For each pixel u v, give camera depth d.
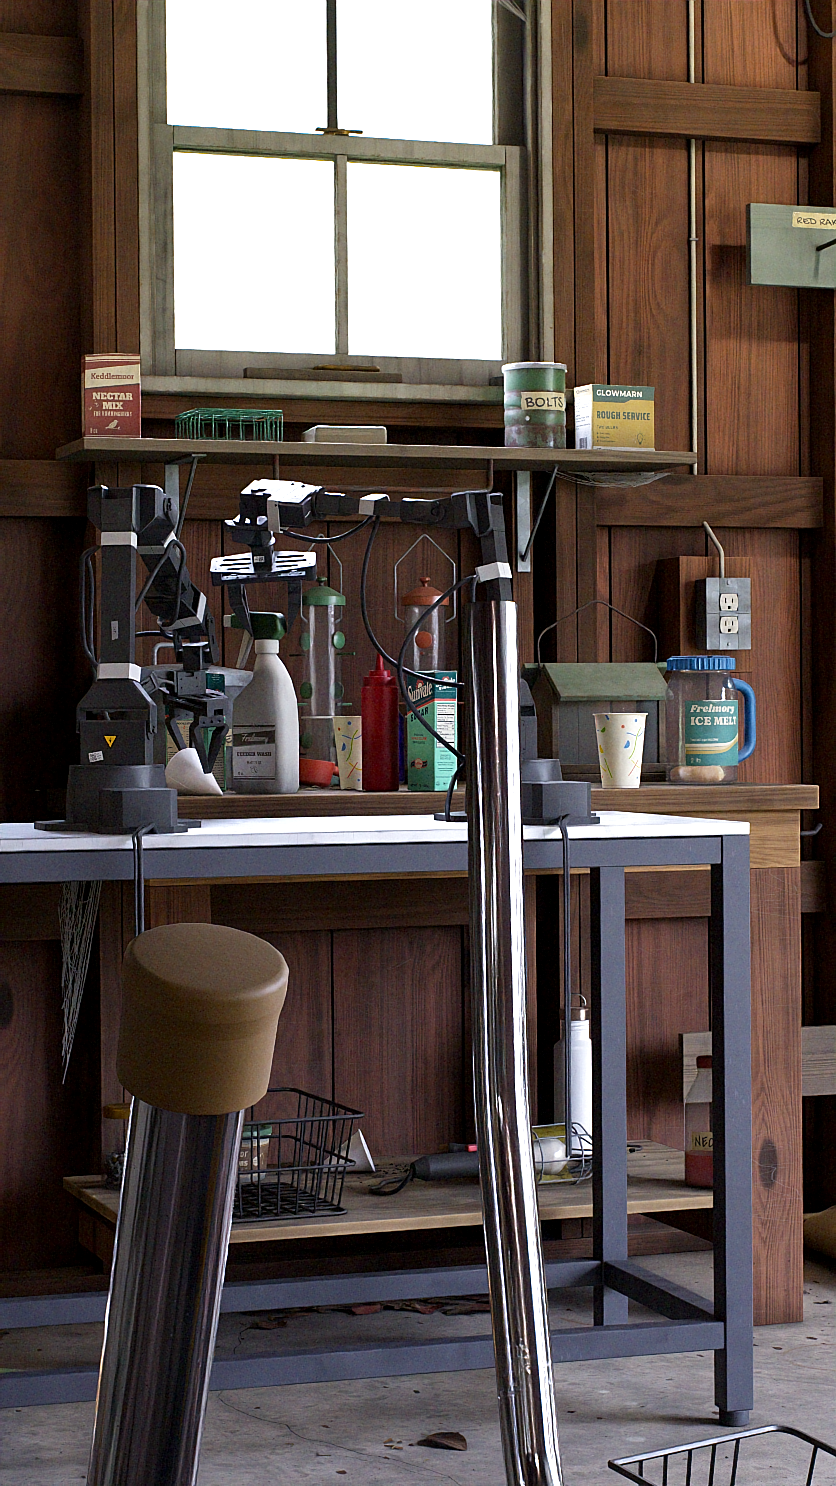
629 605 4.968
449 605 4.857
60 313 4.623
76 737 4.638
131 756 3.683
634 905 4.926
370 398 4.664
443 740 3.879
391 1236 4.832
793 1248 4.343
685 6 4.994
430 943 4.851
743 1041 3.715
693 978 5.017
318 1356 3.547
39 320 4.611
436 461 4.608
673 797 4.241
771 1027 4.327
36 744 4.616
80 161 4.617
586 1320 4.374
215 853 3.501
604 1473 3.497
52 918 4.581
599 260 4.944
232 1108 0.529
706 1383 3.959
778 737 5.068
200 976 0.522
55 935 4.583
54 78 4.569
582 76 4.830
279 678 4.108
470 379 4.810
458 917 4.816
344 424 4.706
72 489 4.585
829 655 5.027
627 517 4.915
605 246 4.948
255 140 4.679
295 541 4.760
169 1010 0.519
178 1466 0.562
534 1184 1.088
